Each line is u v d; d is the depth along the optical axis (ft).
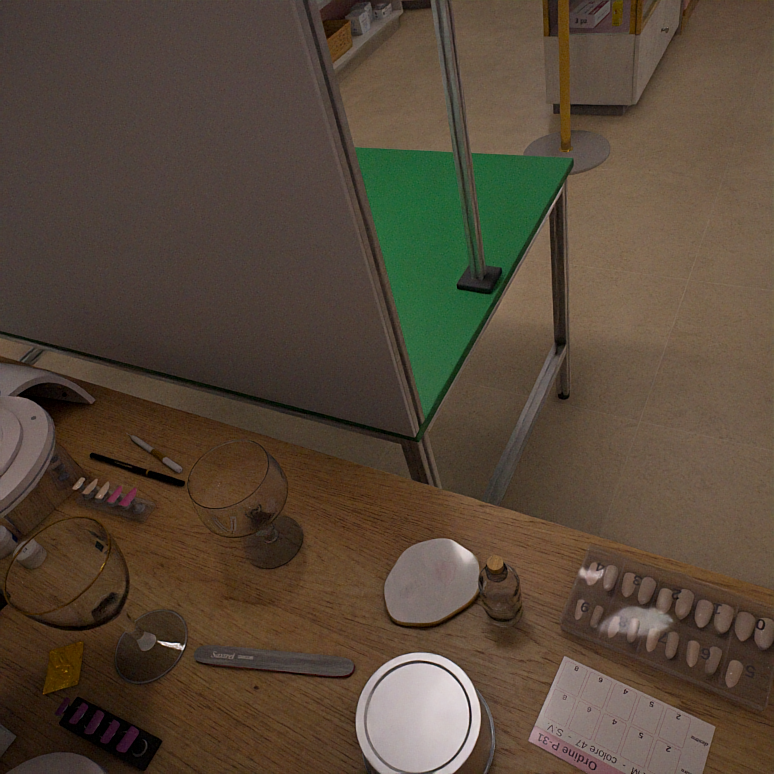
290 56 1.882
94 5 2.061
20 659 2.498
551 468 5.574
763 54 9.685
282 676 2.252
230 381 3.480
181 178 2.475
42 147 2.719
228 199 2.444
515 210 4.163
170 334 3.398
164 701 2.276
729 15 10.798
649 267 7.033
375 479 2.734
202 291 2.972
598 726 1.955
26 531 2.898
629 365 6.168
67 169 2.753
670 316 6.488
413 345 3.506
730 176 7.835
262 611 2.431
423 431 3.149
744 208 7.382
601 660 2.081
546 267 7.374
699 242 7.145
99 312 3.573
